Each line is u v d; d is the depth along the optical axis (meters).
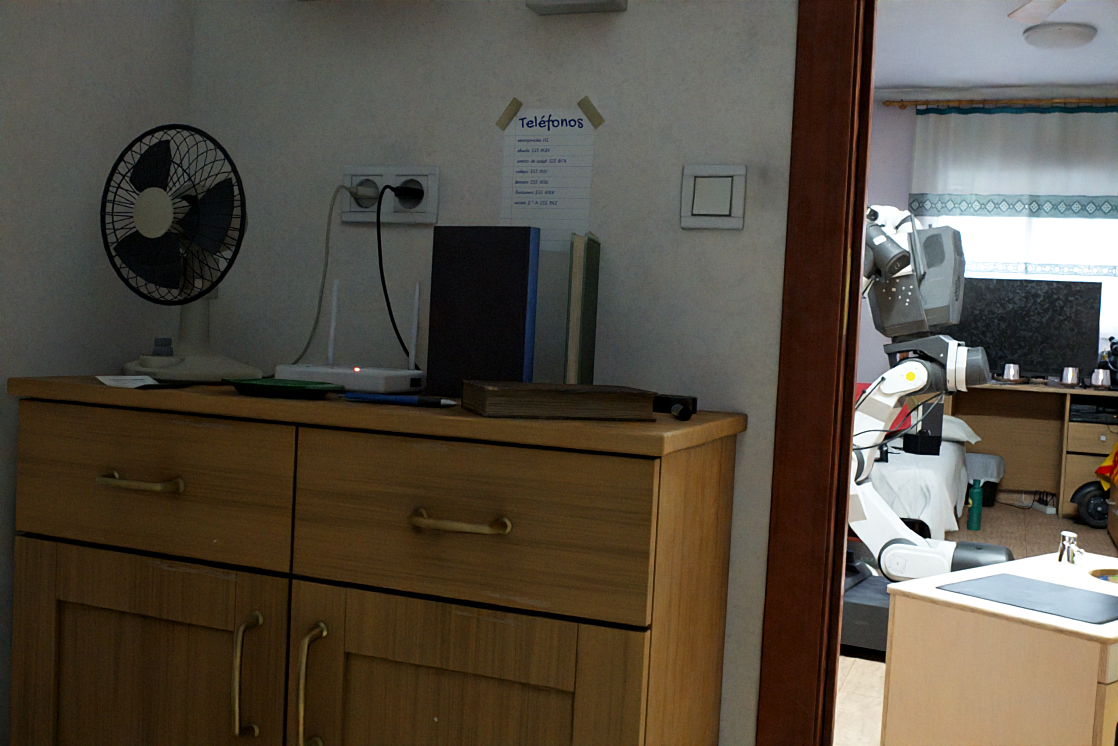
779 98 1.438
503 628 1.185
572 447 1.144
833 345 1.409
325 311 1.684
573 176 1.539
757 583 1.456
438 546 1.211
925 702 2.122
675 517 1.201
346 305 1.670
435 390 1.481
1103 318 6.847
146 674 1.365
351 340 1.668
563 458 1.158
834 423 1.418
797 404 1.426
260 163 1.722
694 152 1.479
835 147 1.405
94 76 1.581
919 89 7.257
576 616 1.156
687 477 1.236
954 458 5.600
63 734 1.415
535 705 1.182
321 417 1.249
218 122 1.750
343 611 1.255
